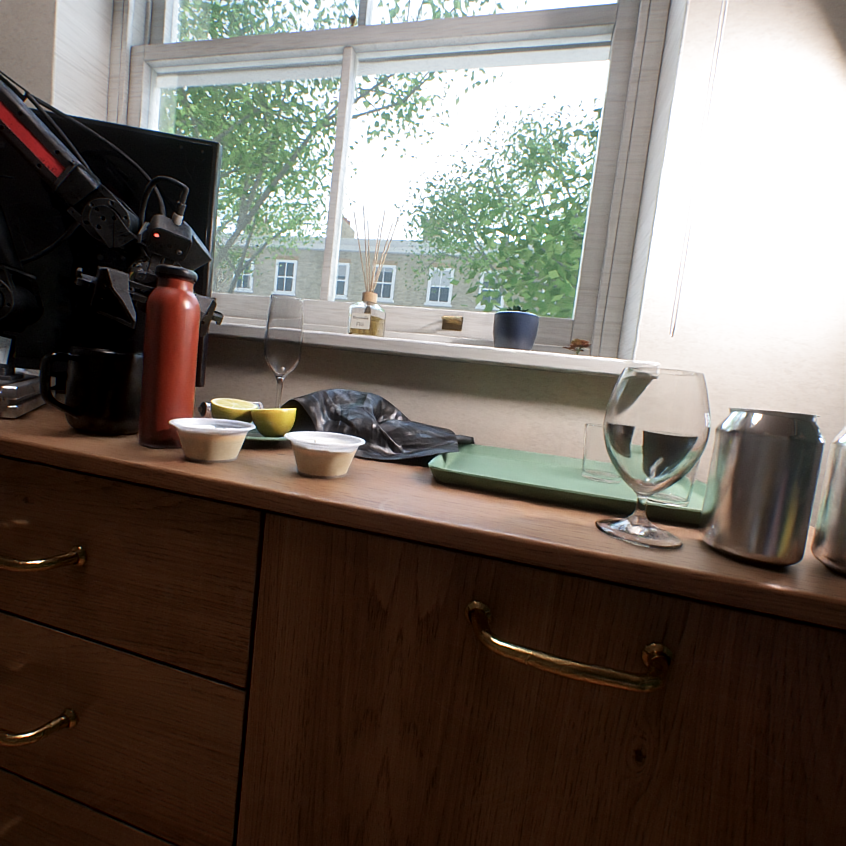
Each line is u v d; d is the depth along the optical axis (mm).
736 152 654
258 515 374
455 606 334
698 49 660
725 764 293
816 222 634
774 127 641
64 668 438
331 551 358
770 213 647
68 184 585
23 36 980
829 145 626
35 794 457
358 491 387
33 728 453
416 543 341
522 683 325
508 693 328
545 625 318
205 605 392
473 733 336
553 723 320
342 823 368
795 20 628
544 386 739
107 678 425
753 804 290
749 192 652
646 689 265
